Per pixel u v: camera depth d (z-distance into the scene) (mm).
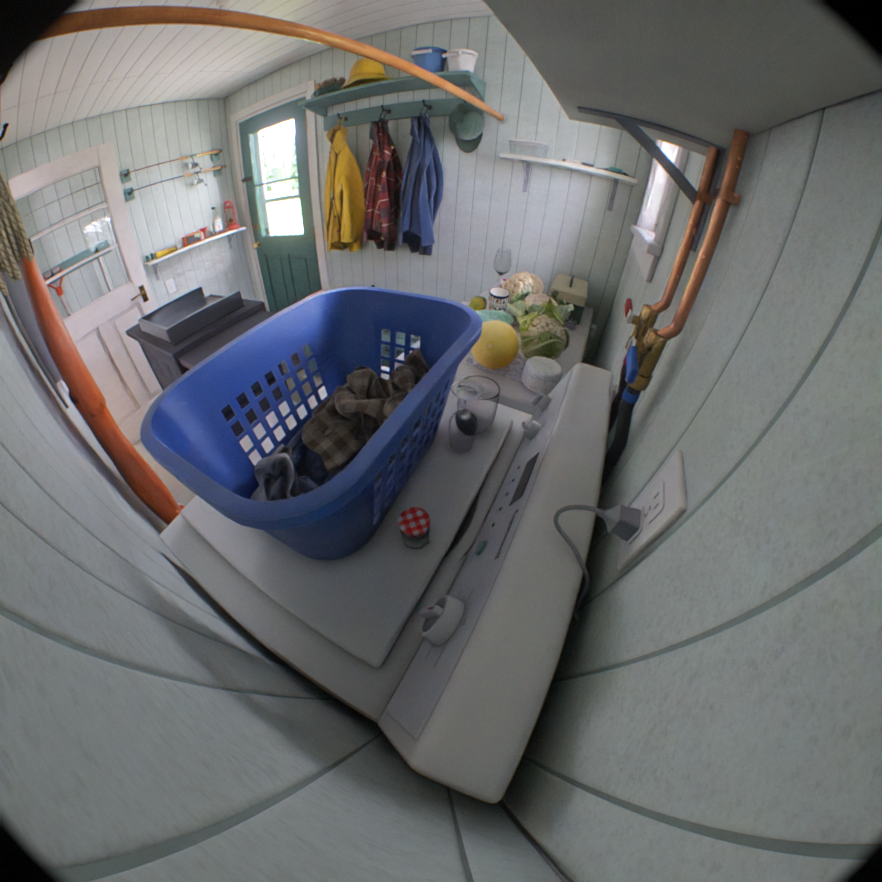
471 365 960
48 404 317
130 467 548
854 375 66
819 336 89
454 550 507
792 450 103
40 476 135
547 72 163
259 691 210
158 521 860
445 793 188
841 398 73
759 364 146
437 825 117
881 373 50
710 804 50
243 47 614
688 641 132
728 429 172
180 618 225
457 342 433
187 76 667
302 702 268
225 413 1344
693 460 215
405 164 1224
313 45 794
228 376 426
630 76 127
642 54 90
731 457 160
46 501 124
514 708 213
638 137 243
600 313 1496
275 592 404
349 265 1945
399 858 69
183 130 1105
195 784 53
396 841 83
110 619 106
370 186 1352
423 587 436
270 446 599
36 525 91
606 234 1216
